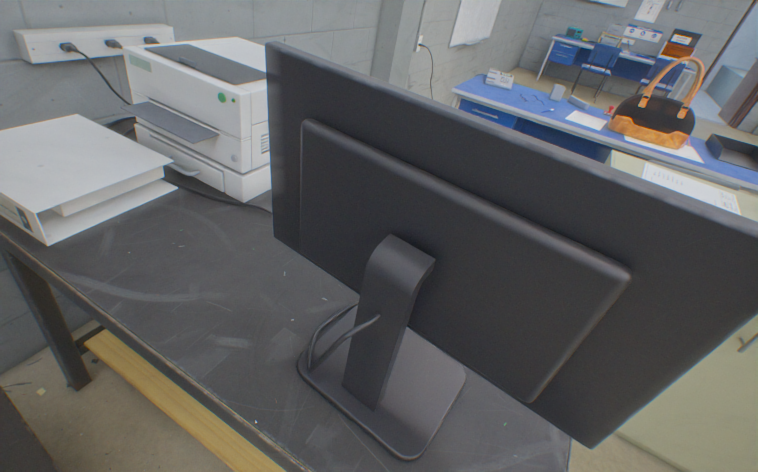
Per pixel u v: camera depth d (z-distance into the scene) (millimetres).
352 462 493
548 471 526
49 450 1158
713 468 1351
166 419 1284
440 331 475
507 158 346
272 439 499
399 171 401
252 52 1033
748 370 1152
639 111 2239
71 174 762
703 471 1375
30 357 1374
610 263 319
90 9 1093
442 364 623
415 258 409
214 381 548
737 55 8815
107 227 765
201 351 583
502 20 5126
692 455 1369
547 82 6940
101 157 830
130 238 751
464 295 424
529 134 3035
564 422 450
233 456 1054
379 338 460
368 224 465
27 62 1022
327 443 507
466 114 364
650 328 338
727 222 272
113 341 1266
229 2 1469
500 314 405
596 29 6792
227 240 795
